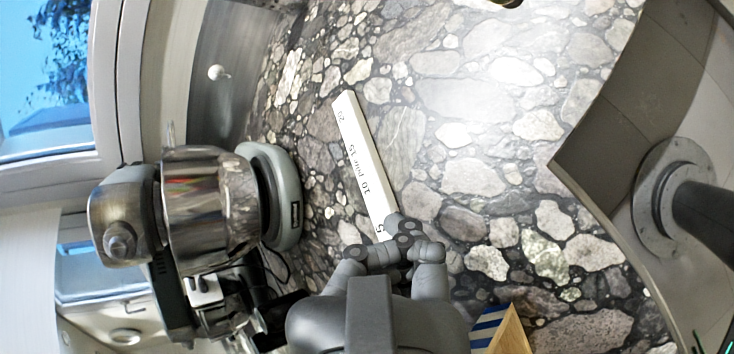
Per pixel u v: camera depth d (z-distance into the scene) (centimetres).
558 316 15.6
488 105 19.4
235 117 58.5
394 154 27.2
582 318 13.9
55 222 23.2
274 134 49.0
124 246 18.1
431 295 12.7
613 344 11.1
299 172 42.4
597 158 69.6
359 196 31.9
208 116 52.5
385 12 25.8
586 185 73.9
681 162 37.0
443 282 13.7
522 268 18.3
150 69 33.8
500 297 19.7
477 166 20.8
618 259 12.1
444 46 21.4
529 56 16.1
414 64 24.1
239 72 50.4
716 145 24.6
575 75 13.7
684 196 31.7
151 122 41.6
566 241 15.5
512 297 18.9
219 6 35.5
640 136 54.6
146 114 39.4
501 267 19.7
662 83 42.6
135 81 32.1
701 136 31.1
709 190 19.7
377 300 6.7
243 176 34.8
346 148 32.8
